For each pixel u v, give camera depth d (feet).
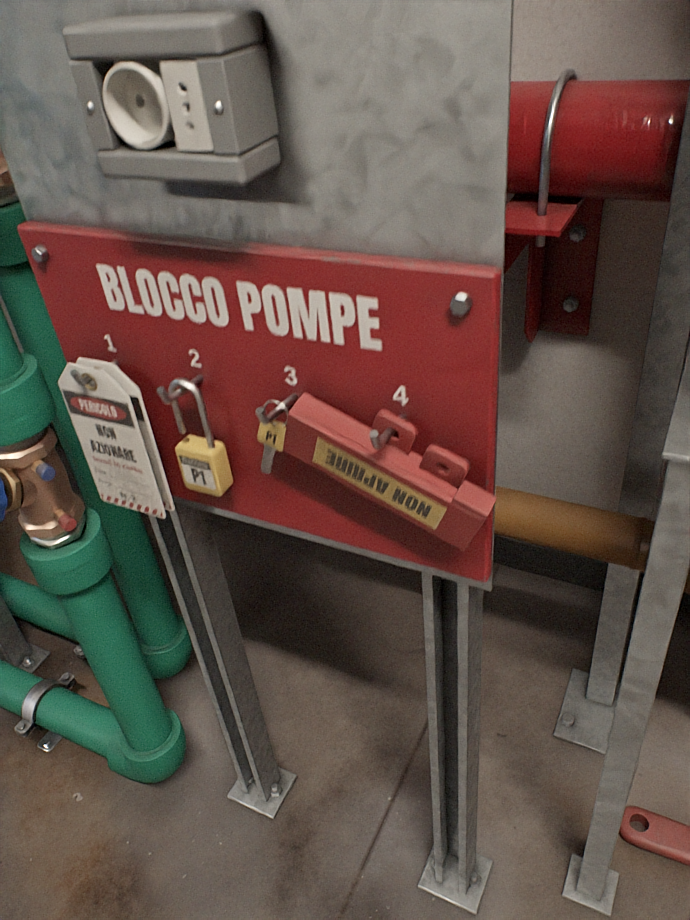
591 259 3.218
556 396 3.719
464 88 1.212
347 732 3.735
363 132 1.334
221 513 2.232
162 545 2.517
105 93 1.364
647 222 3.045
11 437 2.189
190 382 1.787
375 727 3.742
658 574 1.882
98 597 2.695
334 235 1.487
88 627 2.747
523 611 4.253
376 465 1.606
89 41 1.313
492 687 3.866
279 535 4.974
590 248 3.193
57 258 1.839
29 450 2.283
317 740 3.714
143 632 3.668
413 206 1.373
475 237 1.354
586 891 2.990
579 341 3.489
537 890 3.062
